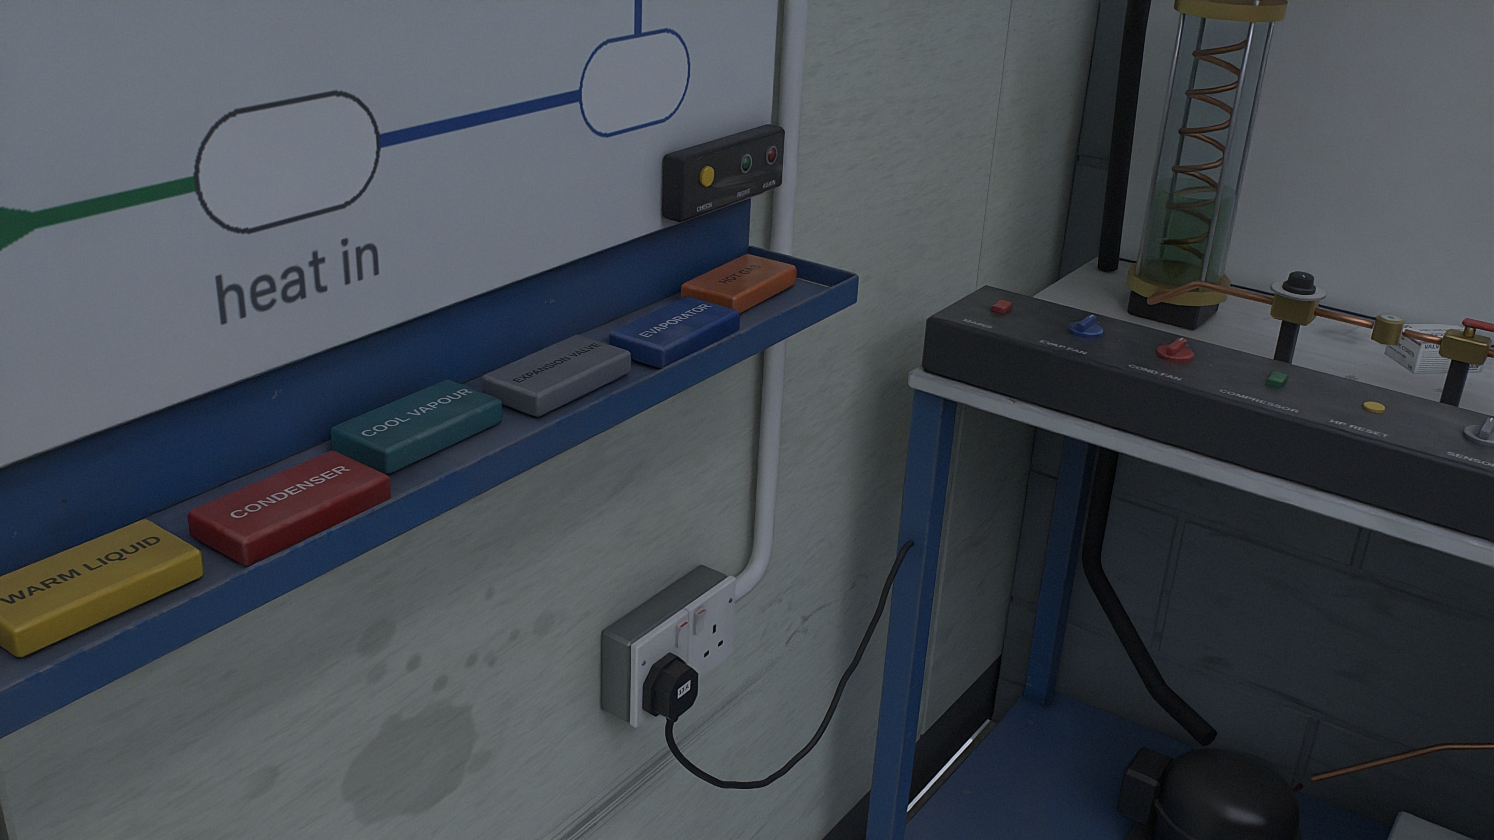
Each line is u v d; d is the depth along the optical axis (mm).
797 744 1621
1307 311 1397
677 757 1270
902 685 1569
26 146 649
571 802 1254
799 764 1642
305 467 802
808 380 1396
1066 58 1706
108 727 816
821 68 1252
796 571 1494
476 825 1144
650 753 1346
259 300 781
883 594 1480
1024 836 1783
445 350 941
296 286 800
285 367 833
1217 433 1249
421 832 1087
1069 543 1921
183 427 785
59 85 653
